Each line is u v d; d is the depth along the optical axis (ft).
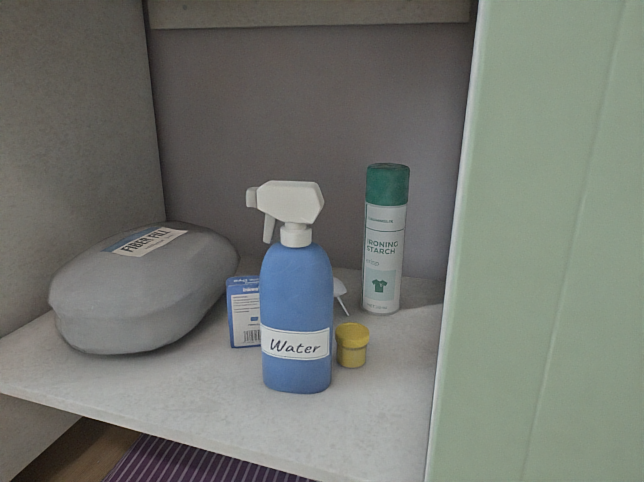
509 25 0.710
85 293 1.868
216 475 2.540
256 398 1.750
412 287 2.656
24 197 2.169
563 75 0.709
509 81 0.735
